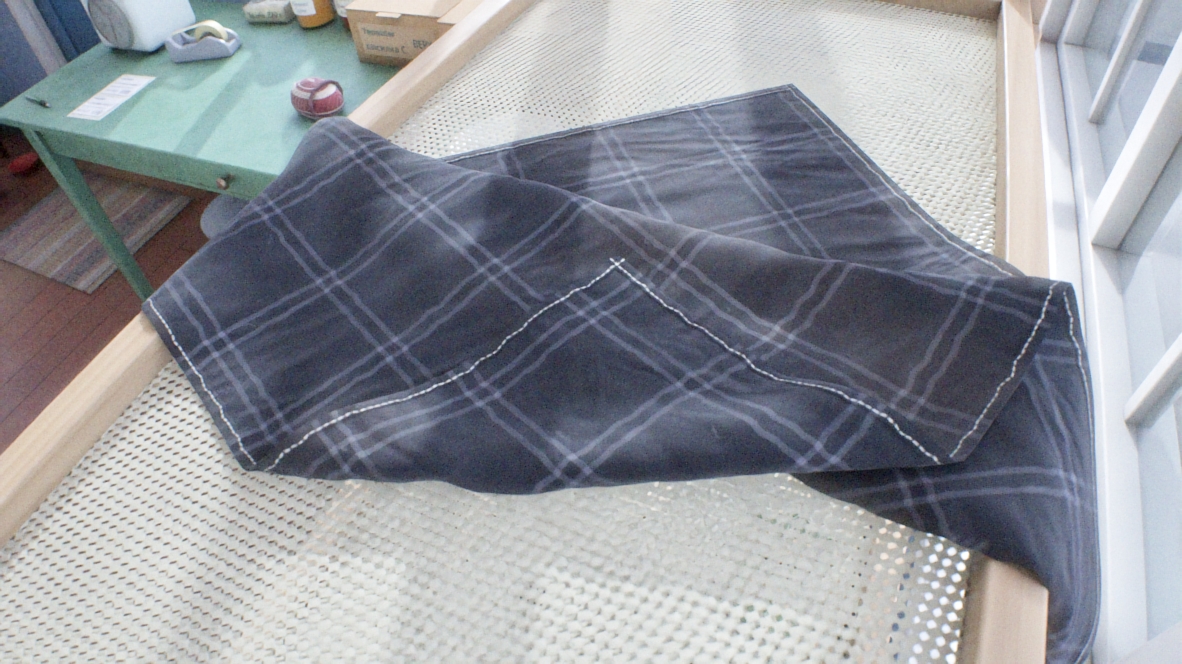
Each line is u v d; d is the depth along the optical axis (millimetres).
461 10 1139
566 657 212
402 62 1332
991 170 361
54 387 1855
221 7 1659
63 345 1965
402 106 415
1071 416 239
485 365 287
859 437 230
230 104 1308
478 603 225
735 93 418
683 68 442
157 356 297
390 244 334
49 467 258
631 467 237
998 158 359
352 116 400
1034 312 254
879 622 405
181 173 1327
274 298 318
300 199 349
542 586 228
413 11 1248
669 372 267
